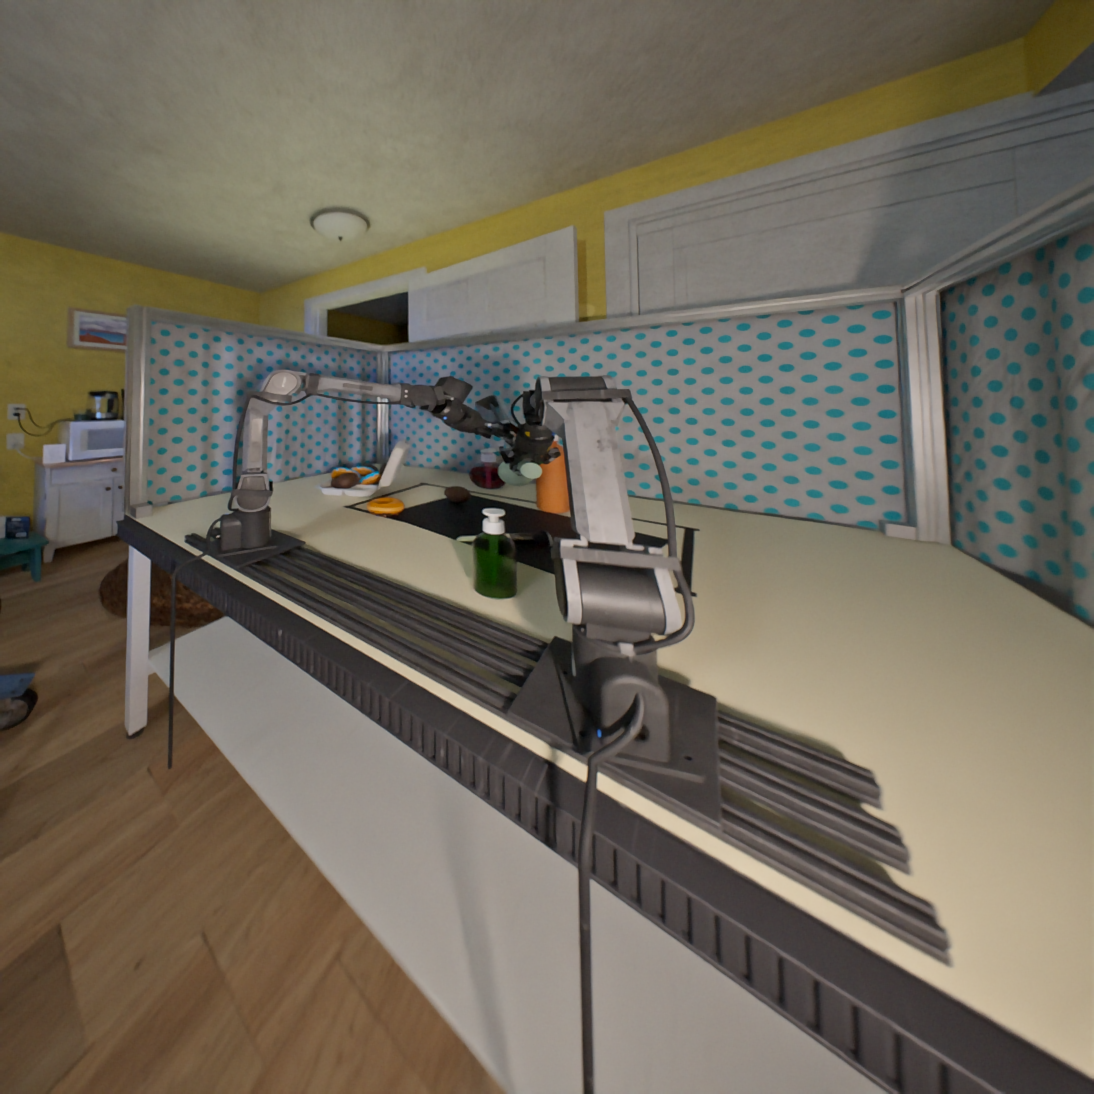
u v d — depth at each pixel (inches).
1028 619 19.55
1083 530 19.50
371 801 24.41
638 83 43.78
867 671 15.83
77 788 31.86
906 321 31.09
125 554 80.04
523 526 33.62
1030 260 23.02
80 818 29.58
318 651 17.24
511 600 21.43
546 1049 15.09
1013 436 24.55
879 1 34.77
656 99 46.12
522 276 64.95
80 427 80.31
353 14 35.92
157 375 41.43
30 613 57.95
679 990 16.60
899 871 9.08
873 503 33.17
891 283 43.47
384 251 93.36
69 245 89.68
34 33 37.76
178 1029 19.69
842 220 46.10
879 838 9.30
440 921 18.79
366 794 24.84
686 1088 14.24
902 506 32.46
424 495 44.88
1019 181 38.39
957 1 34.78
